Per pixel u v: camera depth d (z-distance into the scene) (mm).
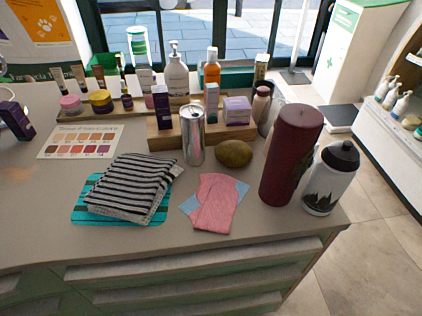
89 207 537
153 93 590
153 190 529
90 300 672
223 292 776
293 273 667
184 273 617
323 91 2573
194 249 508
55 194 572
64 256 468
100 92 785
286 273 667
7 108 623
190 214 540
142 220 515
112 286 616
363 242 1466
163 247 489
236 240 508
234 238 506
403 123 1581
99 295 614
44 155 660
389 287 1282
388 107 1697
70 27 2048
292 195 586
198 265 511
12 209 539
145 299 619
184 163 653
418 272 1346
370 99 1830
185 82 768
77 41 2166
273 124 620
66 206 550
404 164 1574
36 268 474
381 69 2211
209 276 657
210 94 628
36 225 513
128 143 704
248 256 525
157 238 502
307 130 401
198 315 813
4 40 2066
